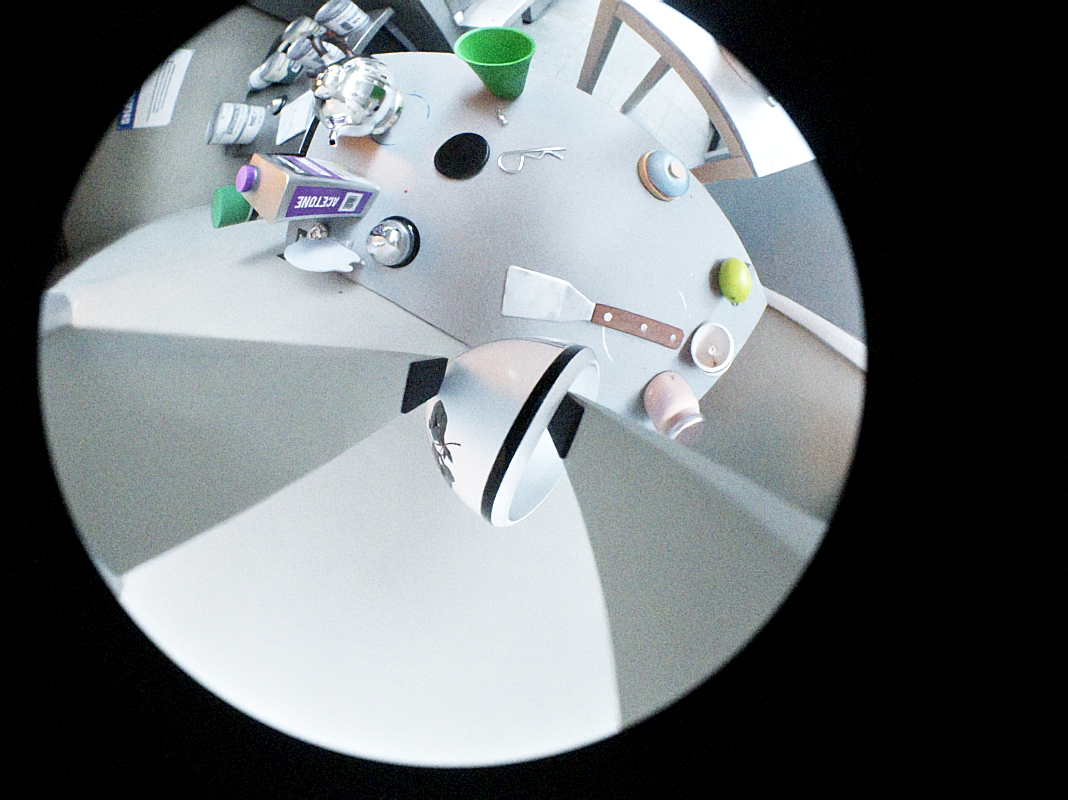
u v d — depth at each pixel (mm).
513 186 230
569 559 155
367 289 377
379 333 304
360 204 268
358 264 351
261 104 218
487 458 58
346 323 289
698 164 350
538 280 280
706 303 193
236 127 199
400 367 54
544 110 152
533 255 270
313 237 321
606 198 196
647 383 296
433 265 318
